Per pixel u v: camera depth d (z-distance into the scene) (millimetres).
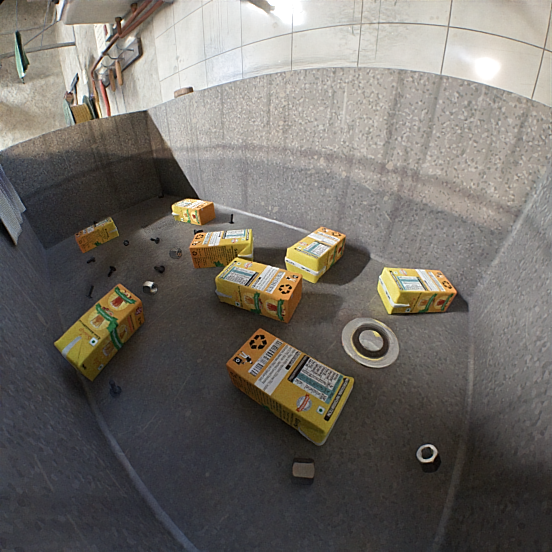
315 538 118
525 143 158
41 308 206
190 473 148
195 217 470
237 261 296
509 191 200
